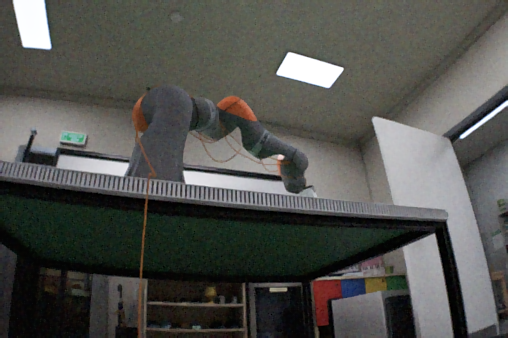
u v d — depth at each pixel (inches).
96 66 112.14
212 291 98.95
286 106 143.33
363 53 114.88
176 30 101.89
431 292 76.22
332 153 163.06
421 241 83.10
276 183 100.01
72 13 88.73
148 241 48.97
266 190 97.55
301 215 37.74
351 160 165.85
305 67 120.17
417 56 115.20
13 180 26.09
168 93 39.90
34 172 26.67
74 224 41.06
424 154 102.03
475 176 196.79
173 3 91.88
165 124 38.18
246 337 94.47
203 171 92.89
